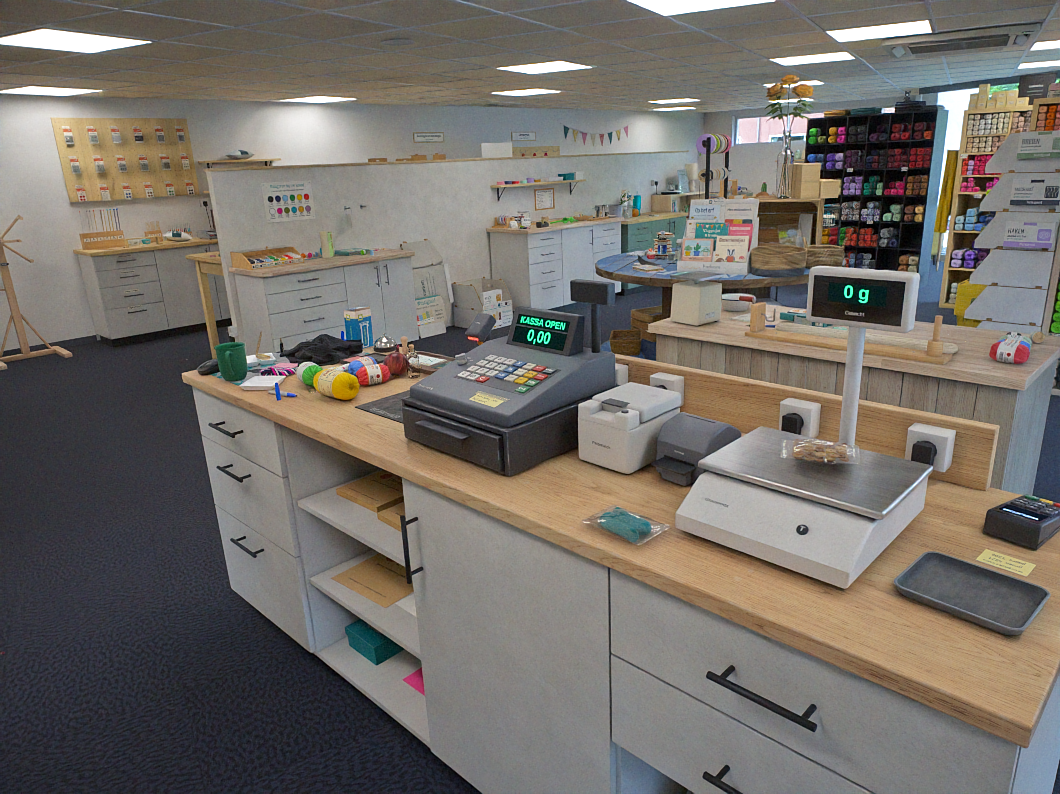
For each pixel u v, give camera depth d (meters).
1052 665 0.915
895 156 7.959
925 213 7.880
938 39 5.004
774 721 1.096
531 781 1.601
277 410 2.004
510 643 1.525
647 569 1.169
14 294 6.528
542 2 3.524
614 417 1.510
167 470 4.028
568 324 1.704
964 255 7.064
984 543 1.198
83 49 4.242
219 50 4.531
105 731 2.152
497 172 7.366
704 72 6.874
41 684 2.363
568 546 1.288
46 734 2.150
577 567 1.318
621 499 1.403
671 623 1.192
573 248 7.547
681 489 1.434
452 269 7.183
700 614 1.144
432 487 1.542
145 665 2.434
